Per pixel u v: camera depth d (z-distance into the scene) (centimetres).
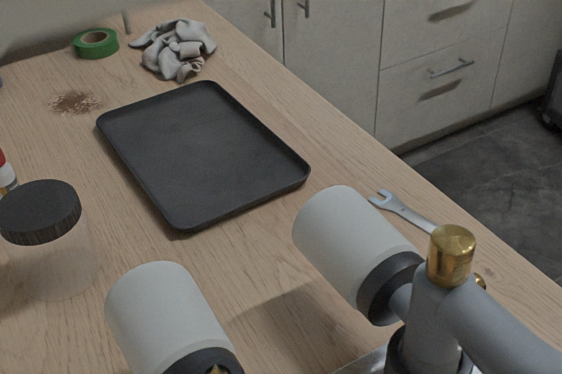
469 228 57.7
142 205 62.4
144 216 61.1
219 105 75.6
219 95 77.0
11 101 79.1
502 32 193.9
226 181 64.3
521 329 33.0
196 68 82.0
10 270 56.4
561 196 192.9
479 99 207.6
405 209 59.7
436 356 38.9
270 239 57.9
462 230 35.1
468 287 35.4
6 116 76.4
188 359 35.9
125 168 67.2
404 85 184.8
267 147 68.5
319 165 66.0
